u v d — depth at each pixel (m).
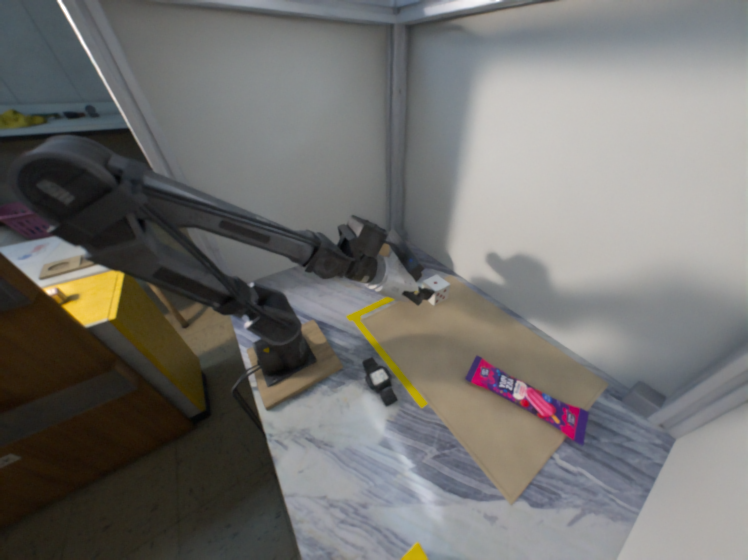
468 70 0.529
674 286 0.391
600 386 0.500
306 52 0.553
